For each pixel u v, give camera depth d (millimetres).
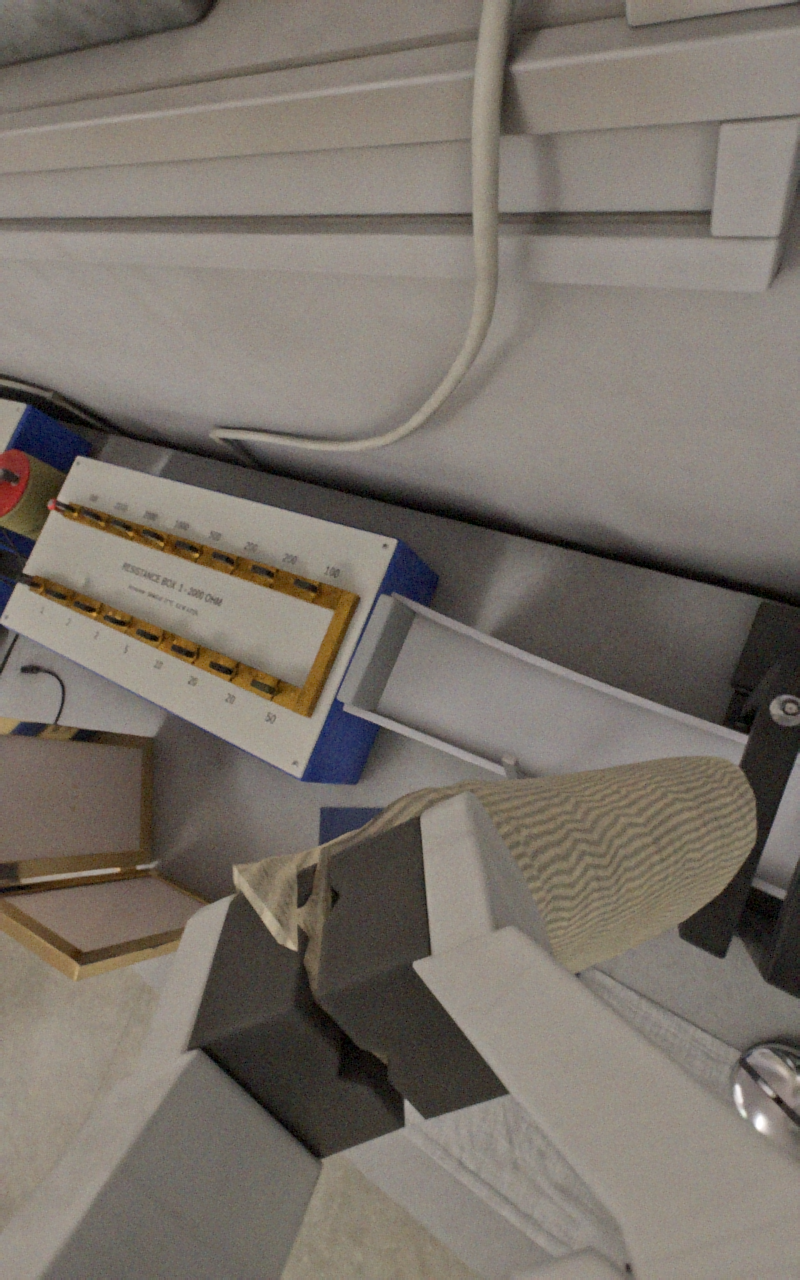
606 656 474
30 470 645
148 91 238
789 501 335
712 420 294
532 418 360
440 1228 423
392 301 306
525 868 90
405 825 55
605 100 163
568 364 298
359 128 202
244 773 580
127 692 666
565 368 302
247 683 472
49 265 424
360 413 452
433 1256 1051
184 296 389
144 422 729
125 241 329
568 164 193
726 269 197
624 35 151
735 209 177
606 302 249
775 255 187
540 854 96
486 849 50
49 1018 1497
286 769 449
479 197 189
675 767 165
